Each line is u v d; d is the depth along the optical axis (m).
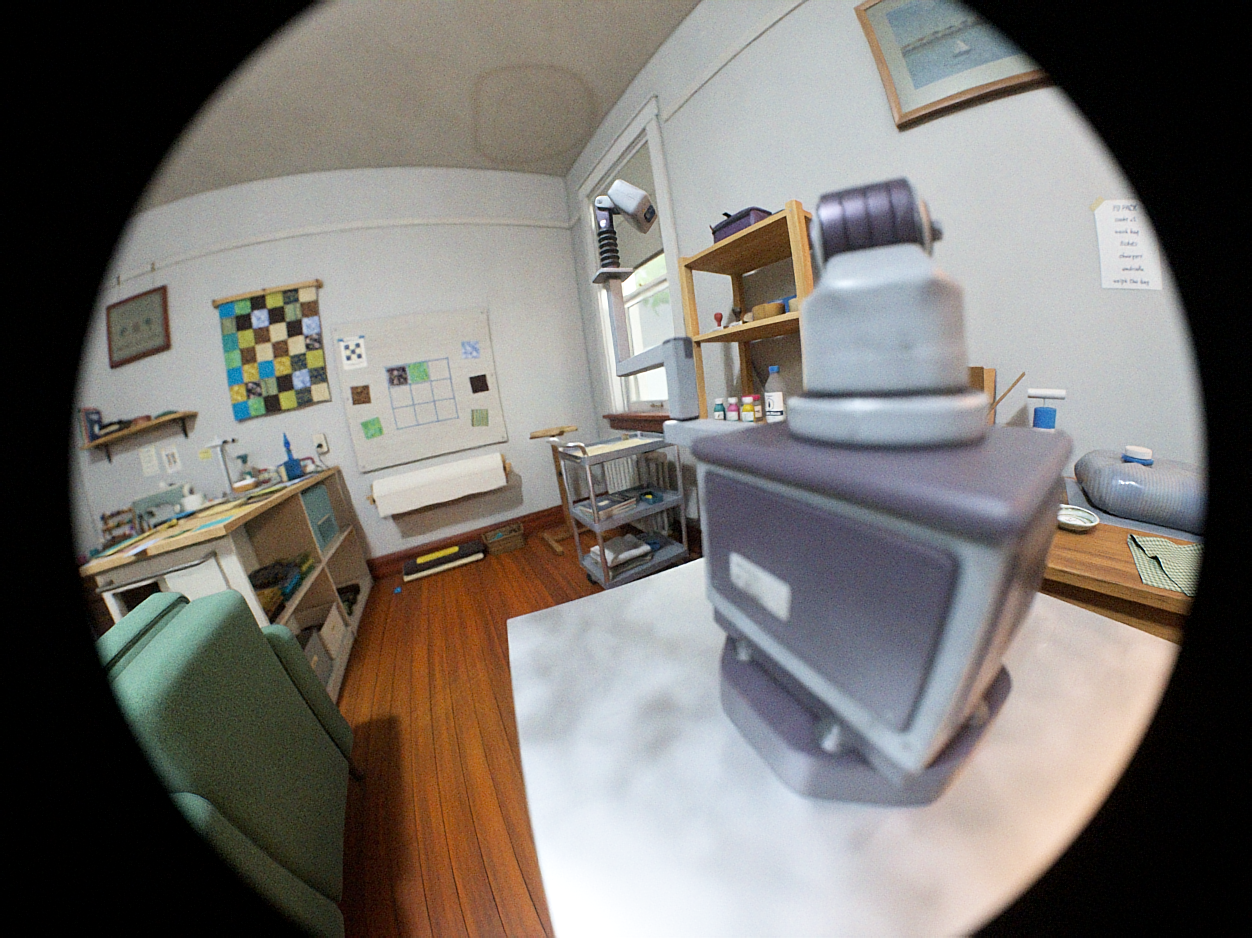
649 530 2.034
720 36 0.925
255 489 1.283
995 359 0.663
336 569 1.874
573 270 2.535
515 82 1.297
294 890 0.237
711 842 0.149
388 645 1.401
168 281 1.048
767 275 1.203
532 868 0.551
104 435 0.864
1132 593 0.215
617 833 0.160
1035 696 0.164
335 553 1.864
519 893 0.490
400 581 2.048
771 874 0.124
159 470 1.194
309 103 0.931
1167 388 0.315
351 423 1.867
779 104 0.893
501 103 1.432
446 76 1.130
